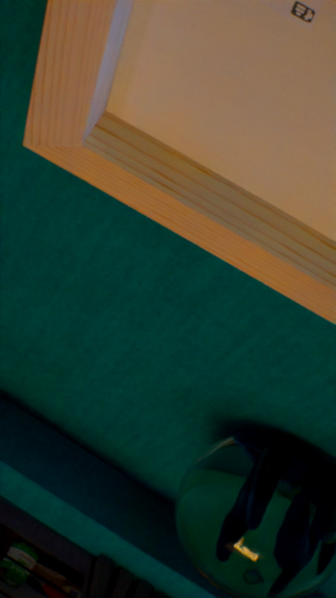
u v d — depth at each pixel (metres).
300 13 0.403
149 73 0.464
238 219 0.488
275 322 0.566
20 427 0.775
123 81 0.475
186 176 0.491
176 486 0.767
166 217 0.500
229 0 0.415
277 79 0.434
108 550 0.773
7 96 0.526
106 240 0.580
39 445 0.773
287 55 0.422
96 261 0.599
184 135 0.484
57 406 0.757
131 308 0.619
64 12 0.430
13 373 0.750
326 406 0.603
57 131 0.488
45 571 3.550
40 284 0.644
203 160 0.491
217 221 0.486
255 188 0.489
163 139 0.492
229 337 0.596
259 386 0.619
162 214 0.499
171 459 0.739
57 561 3.461
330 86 0.424
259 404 0.634
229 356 0.610
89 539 0.774
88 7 0.422
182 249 0.555
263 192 0.489
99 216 0.566
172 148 0.494
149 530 0.771
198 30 0.433
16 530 0.833
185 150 0.491
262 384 0.616
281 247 0.487
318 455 0.647
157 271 0.580
